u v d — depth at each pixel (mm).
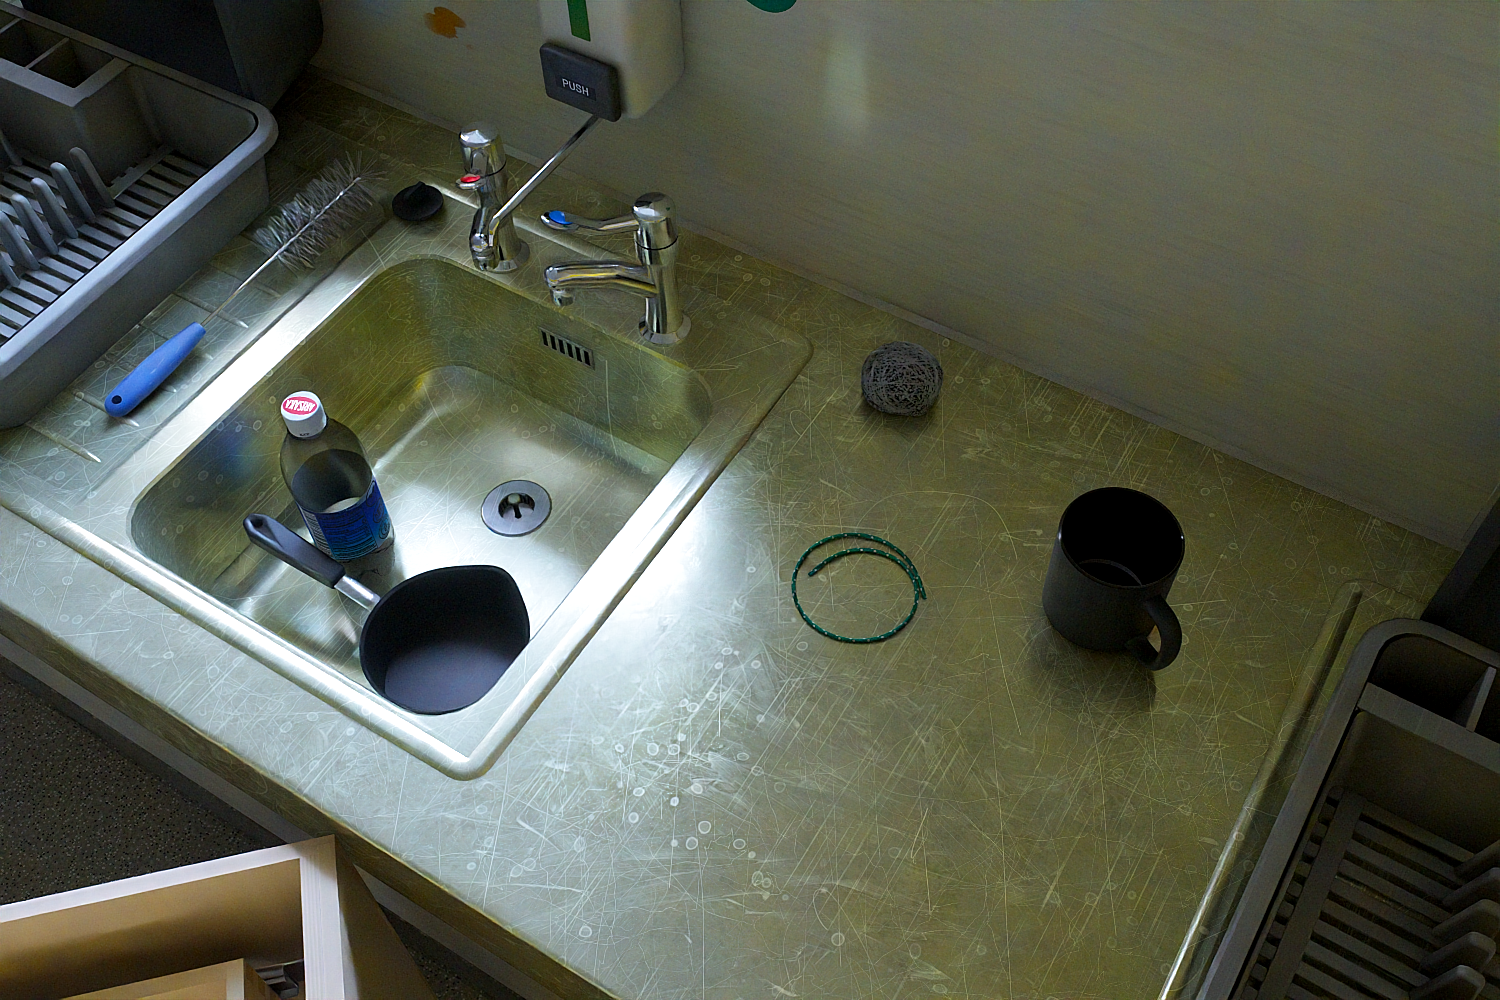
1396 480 1108
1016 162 1087
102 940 1051
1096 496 1048
